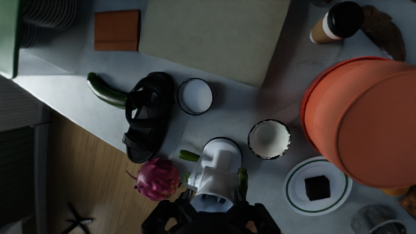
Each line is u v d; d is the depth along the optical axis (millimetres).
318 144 277
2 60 274
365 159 210
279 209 429
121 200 1506
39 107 1251
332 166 365
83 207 1650
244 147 408
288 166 399
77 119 482
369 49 312
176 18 337
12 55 263
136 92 379
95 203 1592
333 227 414
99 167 1465
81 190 1591
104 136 476
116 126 460
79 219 1695
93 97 454
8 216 1342
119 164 1410
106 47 401
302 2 317
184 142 433
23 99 1091
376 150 201
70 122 1416
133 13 371
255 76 336
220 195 197
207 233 91
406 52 296
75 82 455
